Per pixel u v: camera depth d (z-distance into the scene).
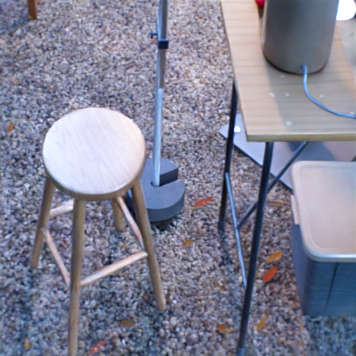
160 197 2.563
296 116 1.802
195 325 2.311
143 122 2.885
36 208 2.582
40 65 3.069
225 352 2.255
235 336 2.297
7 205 2.575
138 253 2.210
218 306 2.359
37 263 2.400
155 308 2.361
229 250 2.512
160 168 2.650
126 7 3.349
